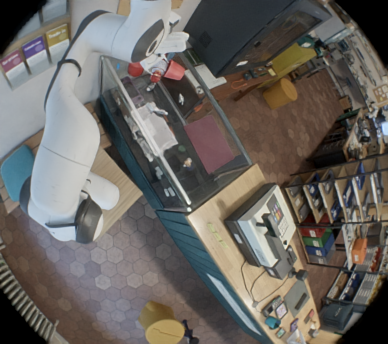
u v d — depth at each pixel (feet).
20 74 1.822
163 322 4.342
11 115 2.510
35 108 3.010
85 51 1.011
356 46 9.424
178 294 5.915
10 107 2.315
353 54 10.532
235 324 6.509
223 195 3.523
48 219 1.051
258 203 3.315
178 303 5.850
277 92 8.039
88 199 1.180
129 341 4.867
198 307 6.093
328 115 11.712
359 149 7.824
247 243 3.196
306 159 9.315
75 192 0.974
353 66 11.268
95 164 3.317
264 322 3.501
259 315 3.472
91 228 1.167
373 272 7.300
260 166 8.016
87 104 4.307
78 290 4.683
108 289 5.088
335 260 9.960
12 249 3.954
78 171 0.938
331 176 6.620
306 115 10.237
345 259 10.689
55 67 2.467
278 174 8.390
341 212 6.959
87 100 4.333
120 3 1.975
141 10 0.870
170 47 1.629
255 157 7.979
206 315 6.136
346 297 7.926
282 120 9.124
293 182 7.894
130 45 0.983
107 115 4.732
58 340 3.548
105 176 3.362
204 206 3.351
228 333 6.319
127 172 5.959
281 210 3.399
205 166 3.448
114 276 5.257
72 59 0.915
